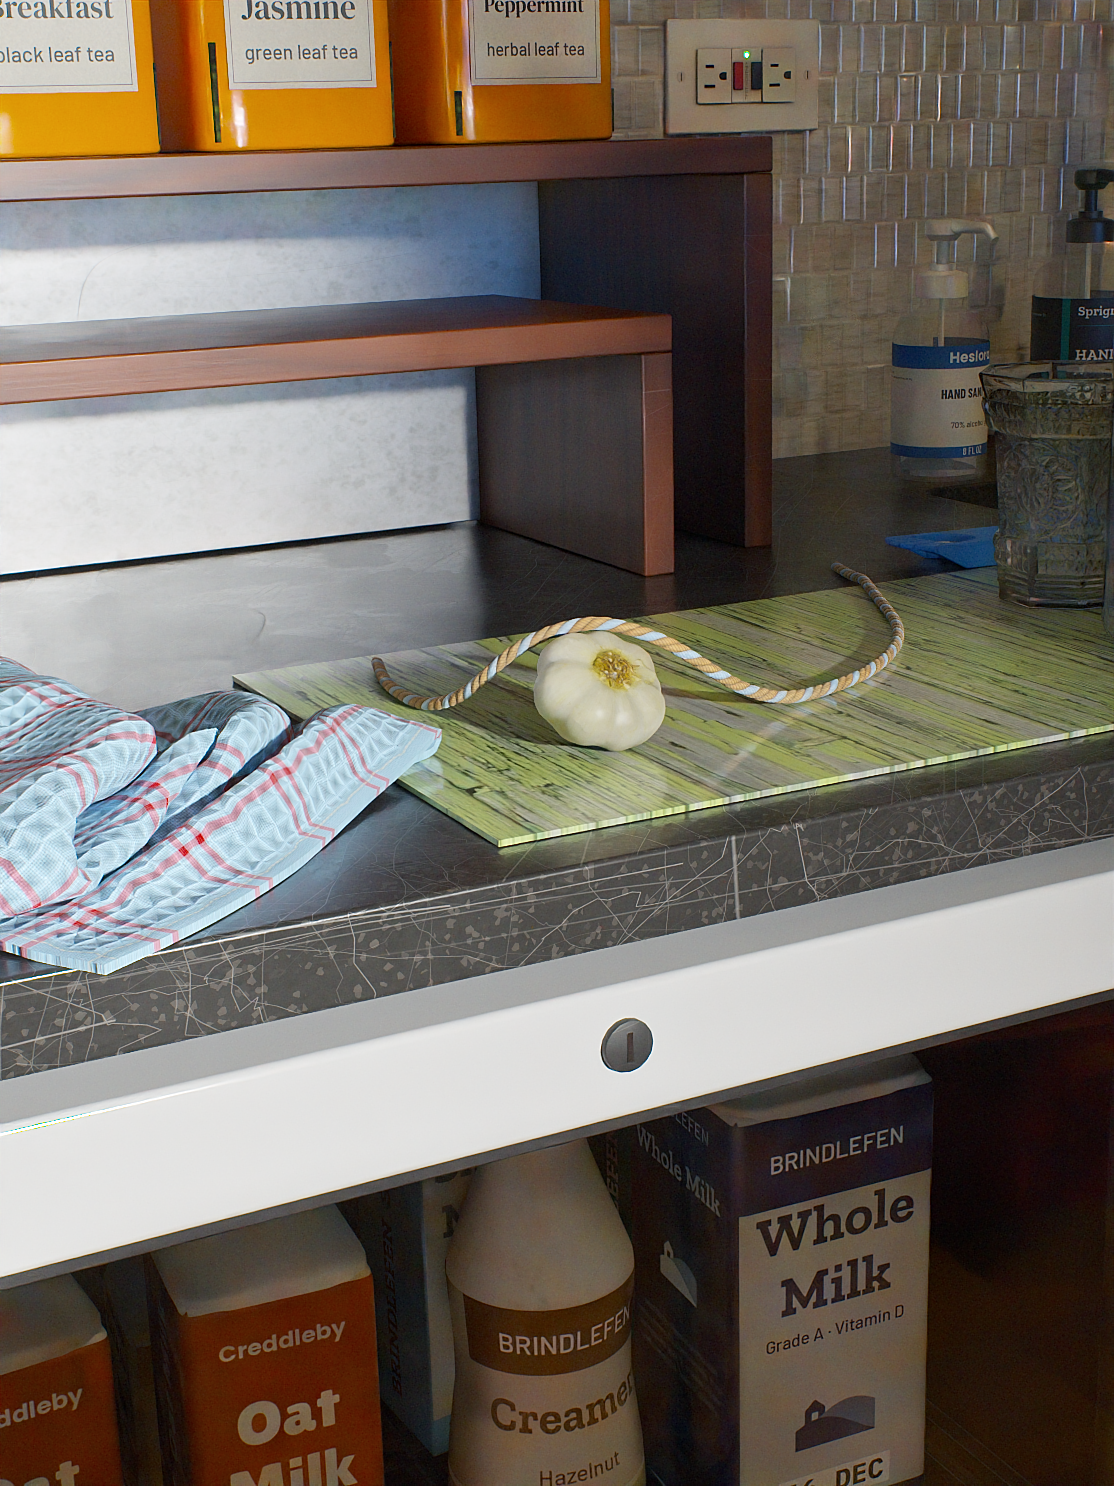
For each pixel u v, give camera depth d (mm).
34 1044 582
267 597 1049
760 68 1361
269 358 952
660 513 1065
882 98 1420
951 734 768
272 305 1224
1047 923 745
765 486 1132
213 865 638
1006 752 753
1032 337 1428
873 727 780
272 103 1026
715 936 706
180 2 1017
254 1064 618
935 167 1452
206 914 608
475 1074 650
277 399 1160
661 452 1057
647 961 687
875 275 1450
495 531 1207
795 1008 702
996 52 1453
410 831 686
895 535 1160
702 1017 685
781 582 1048
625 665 753
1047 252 1512
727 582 1052
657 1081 683
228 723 680
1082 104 1496
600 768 740
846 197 1425
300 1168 629
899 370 1320
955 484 1319
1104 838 749
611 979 673
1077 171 1398
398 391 1191
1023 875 755
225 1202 620
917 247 1460
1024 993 748
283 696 849
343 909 618
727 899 679
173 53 1038
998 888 743
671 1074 685
